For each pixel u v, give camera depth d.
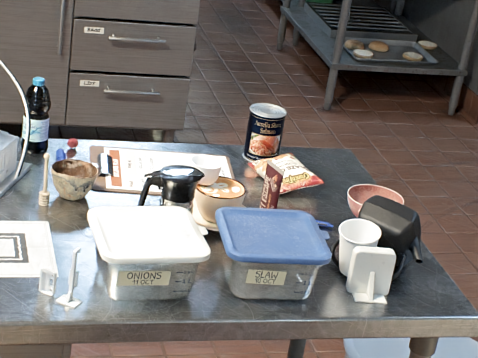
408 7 6.494
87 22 4.289
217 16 6.734
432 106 5.801
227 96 5.501
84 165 2.274
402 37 5.894
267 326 1.938
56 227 2.125
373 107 5.659
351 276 2.040
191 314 1.910
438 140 5.367
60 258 2.020
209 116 5.224
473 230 4.498
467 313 2.054
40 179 2.303
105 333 1.862
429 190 4.802
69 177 2.189
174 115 4.550
